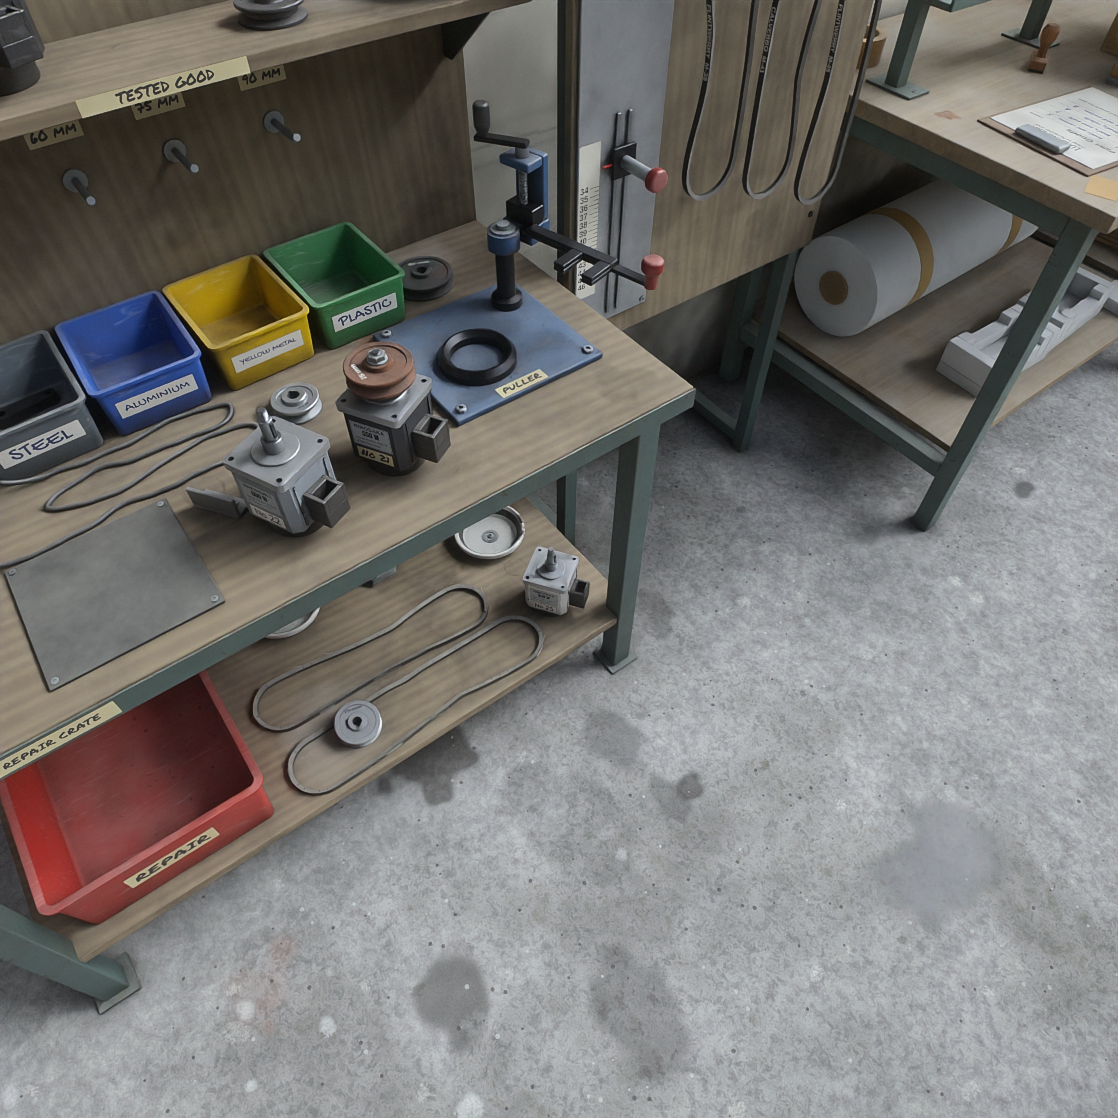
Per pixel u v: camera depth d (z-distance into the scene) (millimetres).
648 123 1092
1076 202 1205
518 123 1320
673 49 1044
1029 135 1306
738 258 1425
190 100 936
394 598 1479
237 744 1158
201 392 1000
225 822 1140
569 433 986
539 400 1023
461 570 1520
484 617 1442
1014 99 1425
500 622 1438
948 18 1681
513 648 1414
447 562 1531
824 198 1983
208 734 1302
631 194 1159
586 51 961
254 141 1011
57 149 885
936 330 1945
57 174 901
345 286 1171
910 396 1792
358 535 884
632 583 1388
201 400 1008
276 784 1256
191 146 969
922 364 1863
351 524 894
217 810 1097
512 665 1393
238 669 1384
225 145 992
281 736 1307
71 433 929
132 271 1022
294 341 1036
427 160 1176
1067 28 1661
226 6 879
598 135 1054
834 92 1292
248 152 1015
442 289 1163
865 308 1807
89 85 747
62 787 1244
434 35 1061
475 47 1190
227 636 806
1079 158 1275
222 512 896
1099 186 1227
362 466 949
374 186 1152
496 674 1381
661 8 984
